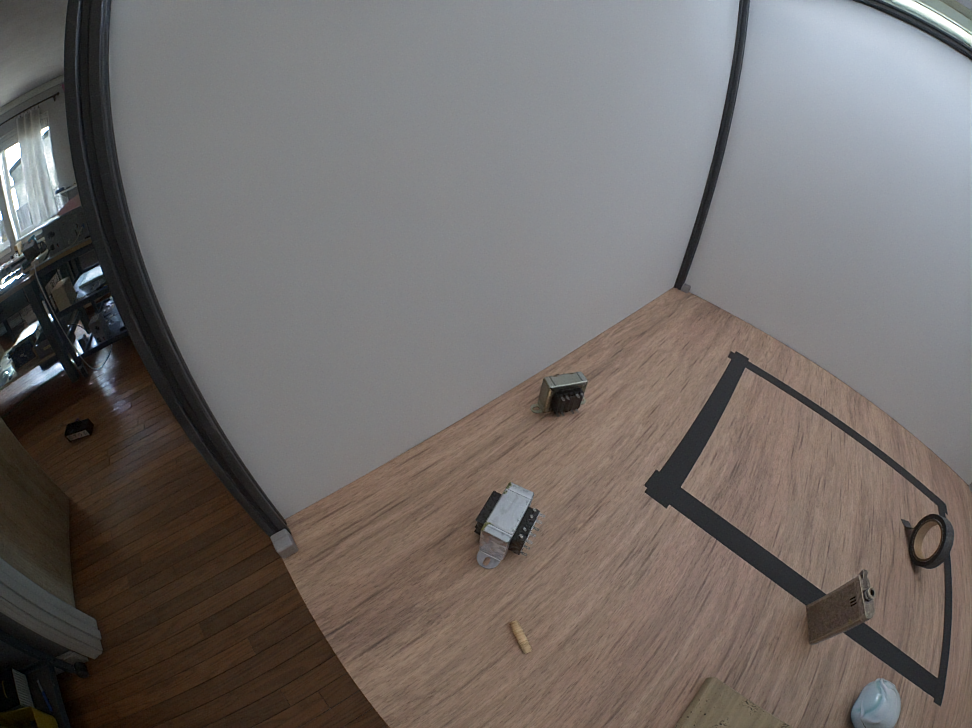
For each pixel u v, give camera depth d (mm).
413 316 291
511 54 210
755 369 563
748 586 257
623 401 472
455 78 196
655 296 741
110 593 574
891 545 248
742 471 377
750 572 269
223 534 896
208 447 188
